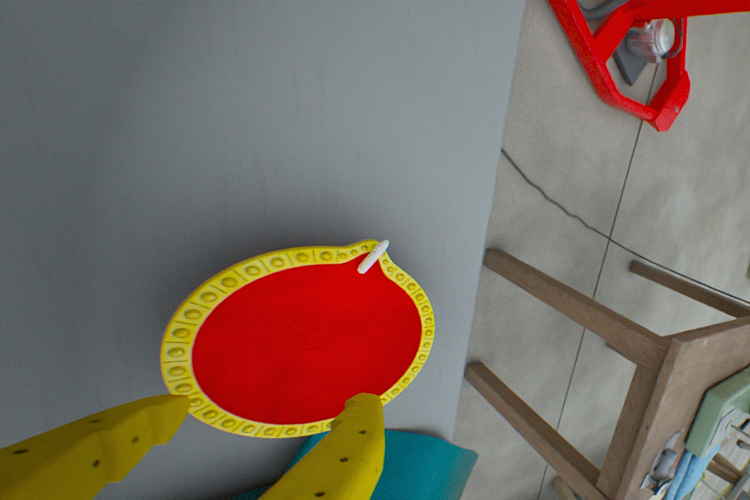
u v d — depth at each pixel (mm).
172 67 107
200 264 127
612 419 2177
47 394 114
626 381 2110
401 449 211
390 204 164
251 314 132
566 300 854
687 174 1702
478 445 1381
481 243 206
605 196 1347
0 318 102
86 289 111
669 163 1561
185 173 117
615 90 1074
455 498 282
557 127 1074
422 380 214
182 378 116
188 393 118
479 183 191
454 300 208
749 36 1624
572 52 1012
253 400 138
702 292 1434
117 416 76
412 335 173
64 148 99
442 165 174
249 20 114
